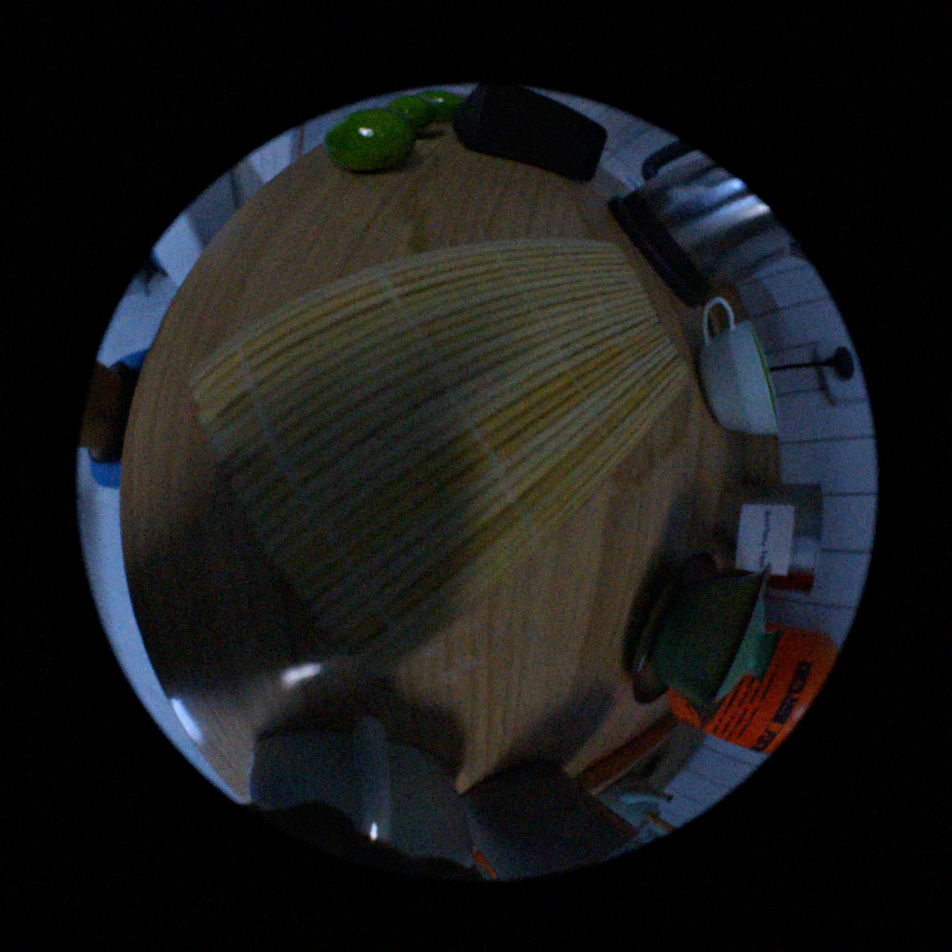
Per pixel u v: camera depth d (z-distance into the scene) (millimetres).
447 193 88
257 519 55
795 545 100
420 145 79
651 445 134
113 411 82
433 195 85
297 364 60
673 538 145
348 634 63
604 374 109
